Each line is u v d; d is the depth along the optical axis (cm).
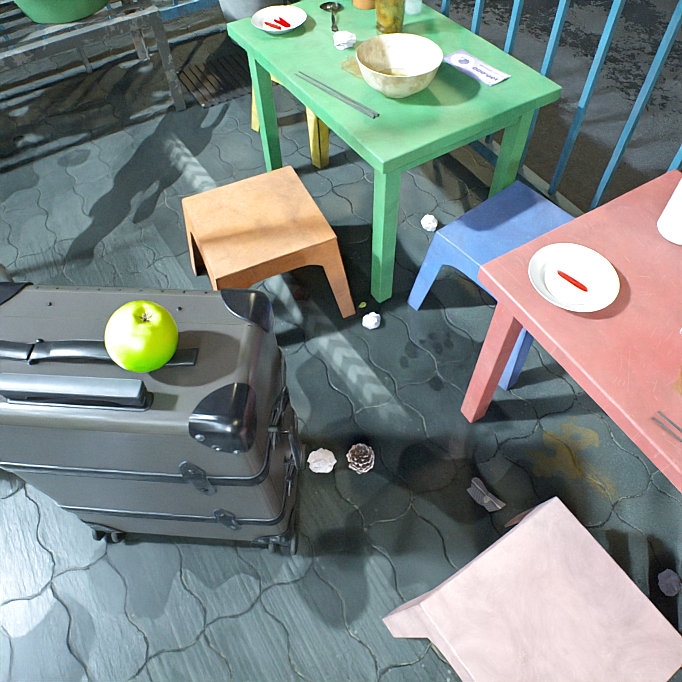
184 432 57.1
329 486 108.4
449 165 165.3
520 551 76.8
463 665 68.8
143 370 56.4
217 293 66.4
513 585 74.2
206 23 222.8
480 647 69.8
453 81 109.4
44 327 63.8
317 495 107.4
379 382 121.9
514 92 106.9
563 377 121.8
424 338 128.6
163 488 73.4
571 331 73.2
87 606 95.7
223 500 76.1
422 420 116.4
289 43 119.6
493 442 113.2
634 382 68.5
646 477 108.0
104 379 56.1
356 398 119.7
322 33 122.1
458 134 100.4
